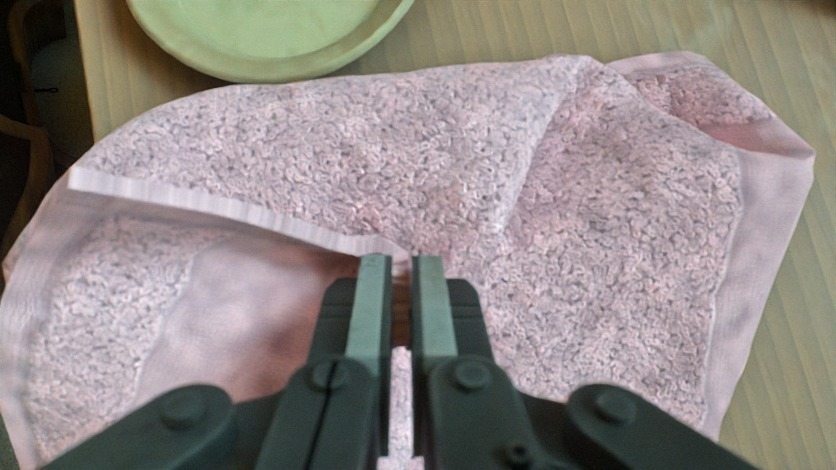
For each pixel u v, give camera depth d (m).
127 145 0.128
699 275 0.128
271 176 0.134
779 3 0.169
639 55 0.167
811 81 0.165
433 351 0.080
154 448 0.061
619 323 0.133
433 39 0.169
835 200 0.159
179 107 0.137
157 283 0.111
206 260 0.112
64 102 1.087
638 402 0.069
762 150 0.138
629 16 0.169
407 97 0.136
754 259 0.127
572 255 0.130
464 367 0.073
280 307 0.124
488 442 0.063
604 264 0.129
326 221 0.134
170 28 0.158
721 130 0.145
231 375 0.122
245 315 0.123
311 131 0.134
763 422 0.150
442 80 0.137
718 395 0.136
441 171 0.128
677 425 0.066
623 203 0.128
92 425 0.126
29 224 0.117
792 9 0.169
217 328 0.121
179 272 0.111
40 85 1.093
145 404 0.067
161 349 0.119
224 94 0.140
